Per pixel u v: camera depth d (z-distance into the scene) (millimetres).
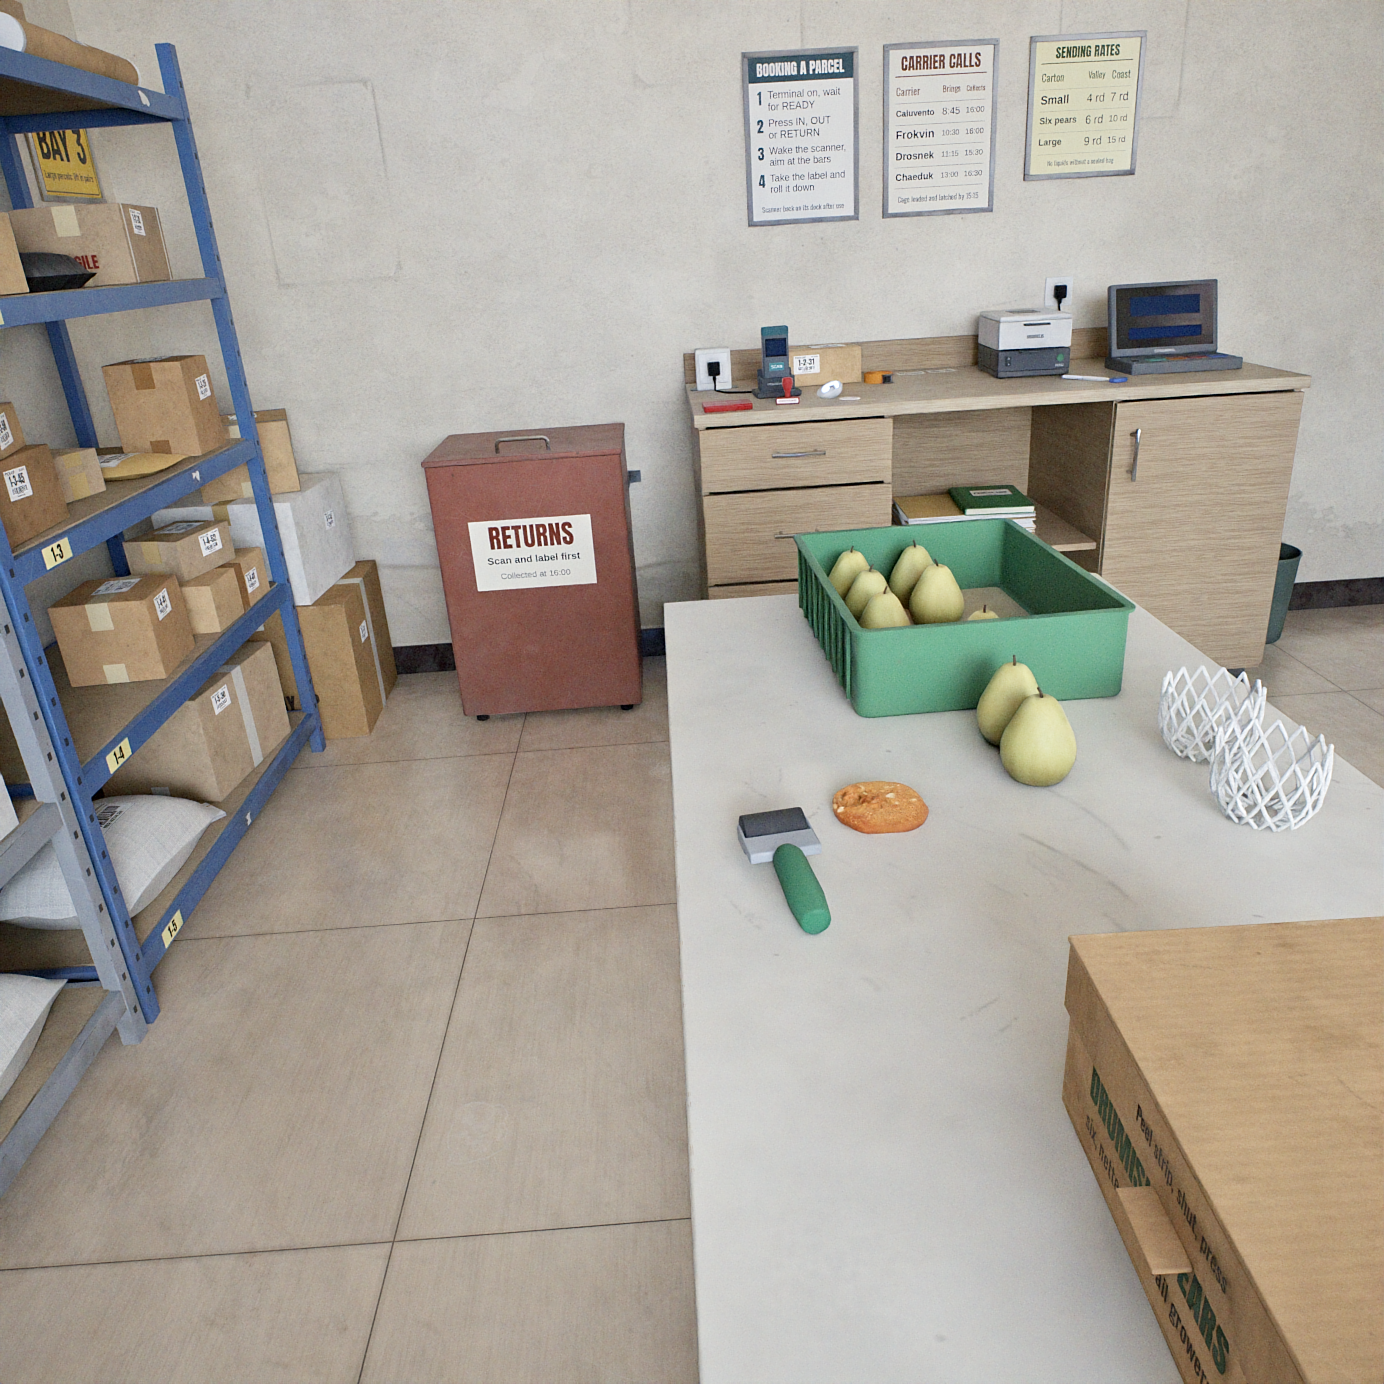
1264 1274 399
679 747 1122
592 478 2915
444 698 3397
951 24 2938
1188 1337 473
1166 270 3221
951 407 2697
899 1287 536
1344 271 3245
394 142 2989
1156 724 1105
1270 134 3084
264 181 3011
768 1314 527
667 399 3304
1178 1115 473
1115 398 2707
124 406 2442
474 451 2973
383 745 3098
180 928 2148
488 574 3007
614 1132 1700
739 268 3164
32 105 2302
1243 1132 462
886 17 2924
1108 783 997
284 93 2928
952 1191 588
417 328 3187
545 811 2680
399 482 3365
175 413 2457
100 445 2842
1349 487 3518
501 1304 1432
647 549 3489
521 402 3287
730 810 993
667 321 3213
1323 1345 373
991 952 778
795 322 3232
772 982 762
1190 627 2969
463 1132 1718
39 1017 1731
